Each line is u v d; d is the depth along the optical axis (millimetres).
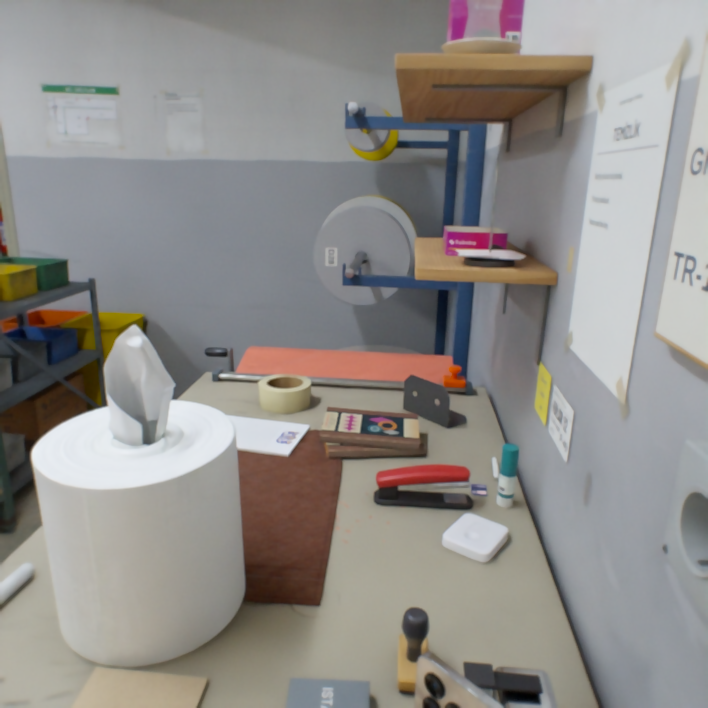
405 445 1023
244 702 545
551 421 812
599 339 629
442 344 3055
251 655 599
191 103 2995
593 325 651
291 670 582
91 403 2912
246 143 3026
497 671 512
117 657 576
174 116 3022
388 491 876
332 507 866
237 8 2850
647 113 529
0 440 2125
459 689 373
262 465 985
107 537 532
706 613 291
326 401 1284
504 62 717
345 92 2911
